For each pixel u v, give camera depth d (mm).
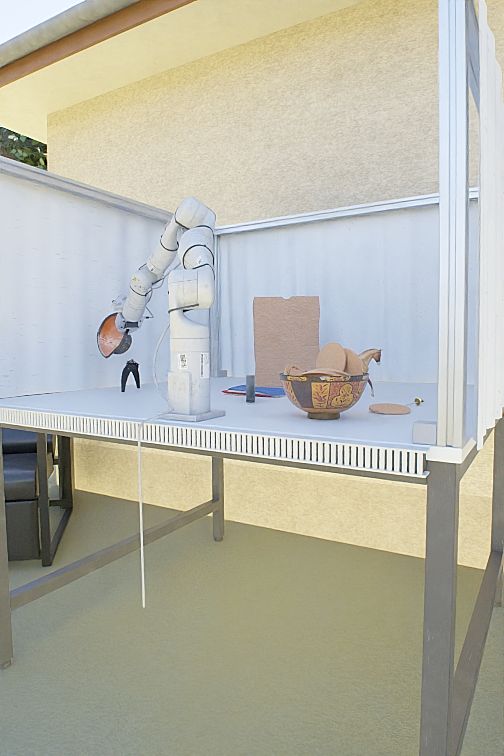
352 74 2416
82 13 2510
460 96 762
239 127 2748
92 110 3300
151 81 3038
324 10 2433
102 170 3282
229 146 2787
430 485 830
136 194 3146
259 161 2699
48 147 3536
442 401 803
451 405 805
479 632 1373
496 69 1029
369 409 1273
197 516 2435
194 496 3050
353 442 867
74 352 1862
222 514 2623
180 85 2931
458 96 763
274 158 2653
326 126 2498
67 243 1825
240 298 2541
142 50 2763
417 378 2107
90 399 1560
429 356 2080
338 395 1051
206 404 1140
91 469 3493
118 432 1154
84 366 1901
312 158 2546
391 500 2443
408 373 2113
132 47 2732
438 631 835
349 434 927
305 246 2338
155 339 2254
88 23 2573
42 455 2275
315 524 2655
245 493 2864
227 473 2919
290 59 2573
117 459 3360
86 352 1911
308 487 2663
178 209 1445
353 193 2450
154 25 2540
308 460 902
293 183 2607
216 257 2548
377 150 2379
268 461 992
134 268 2130
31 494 2239
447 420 809
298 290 2359
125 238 2083
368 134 2395
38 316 1737
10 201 1624
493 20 2094
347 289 2240
